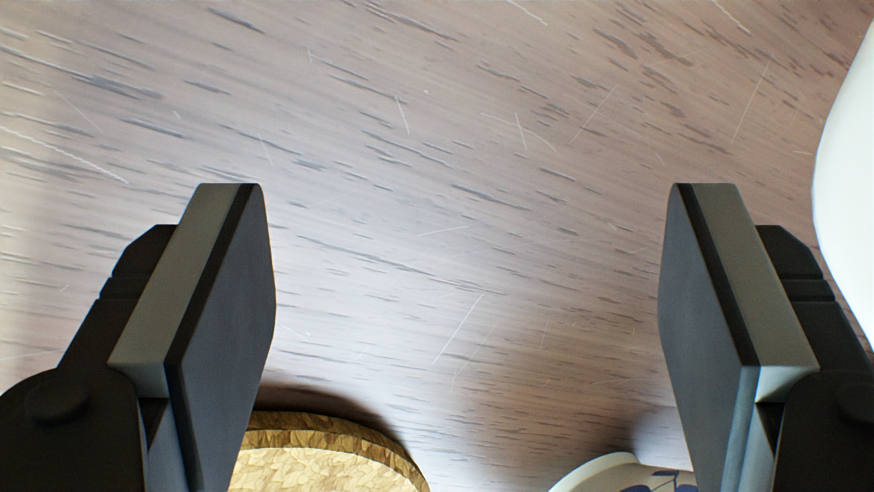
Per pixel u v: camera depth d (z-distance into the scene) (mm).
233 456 107
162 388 90
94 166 177
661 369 327
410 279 237
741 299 95
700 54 233
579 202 248
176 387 90
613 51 219
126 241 191
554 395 305
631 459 353
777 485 73
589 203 251
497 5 195
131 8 161
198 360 94
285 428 238
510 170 229
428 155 213
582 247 261
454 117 210
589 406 320
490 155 222
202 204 113
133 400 82
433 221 228
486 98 210
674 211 117
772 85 254
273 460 238
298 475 247
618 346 304
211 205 113
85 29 159
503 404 295
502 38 201
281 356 234
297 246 213
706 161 262
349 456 252
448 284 245
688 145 254
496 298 258
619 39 217
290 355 235
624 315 294
